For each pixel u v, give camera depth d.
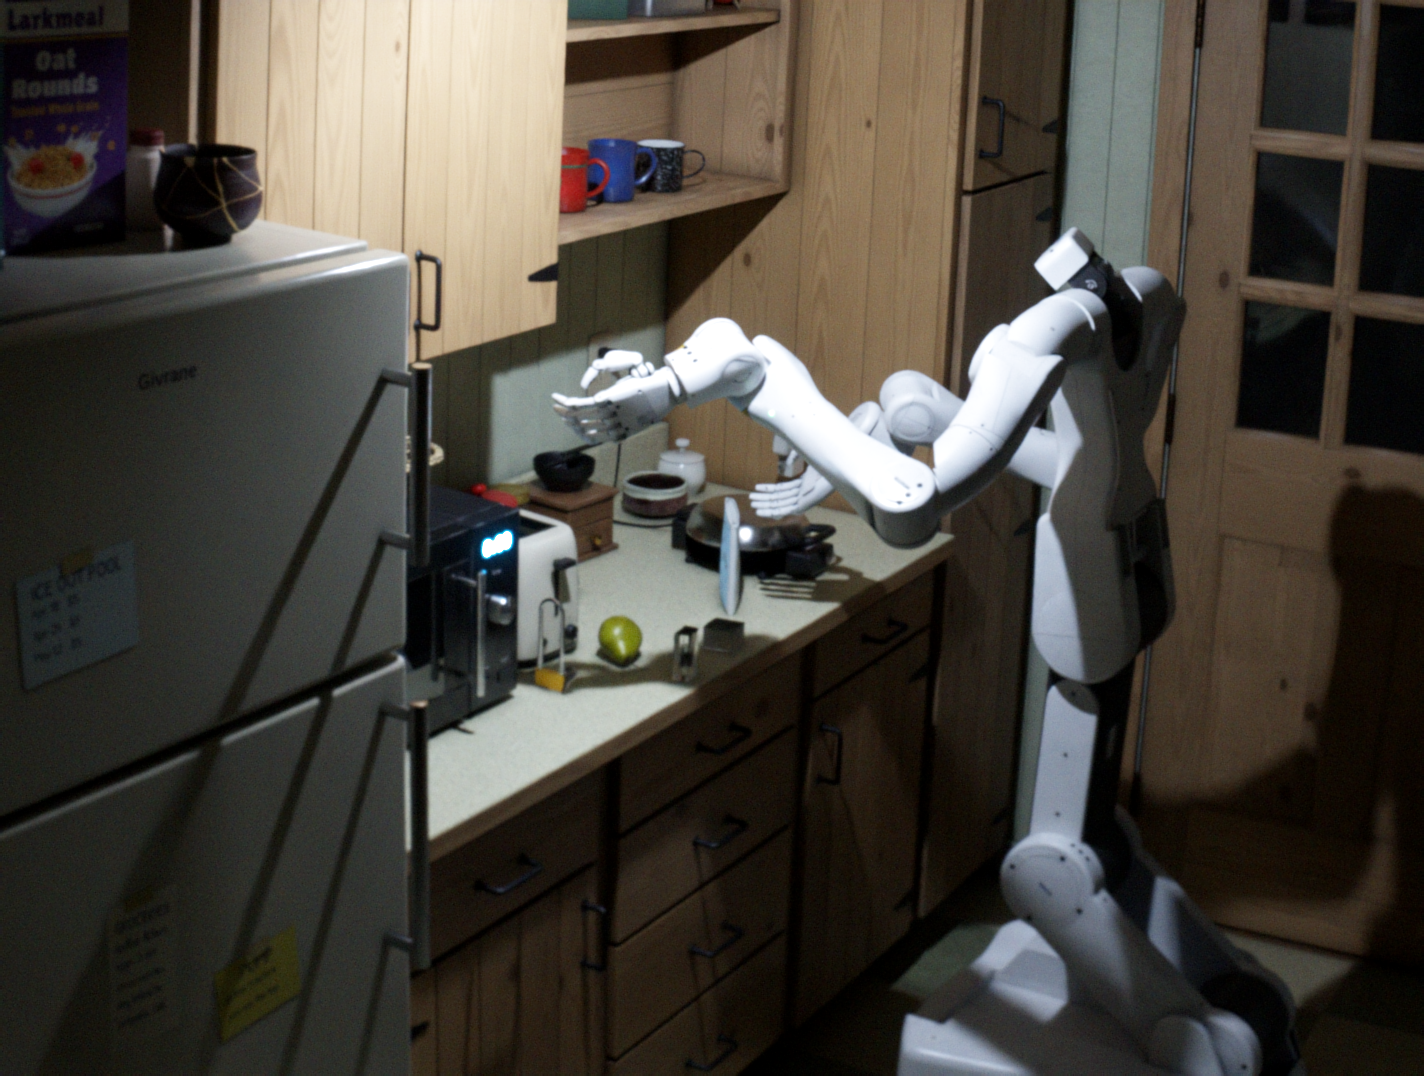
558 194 3.147
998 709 4.140
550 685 2.985
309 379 2.169
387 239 2.804
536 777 2.687
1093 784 3.057
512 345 3.648
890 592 3.585
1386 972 3.916
